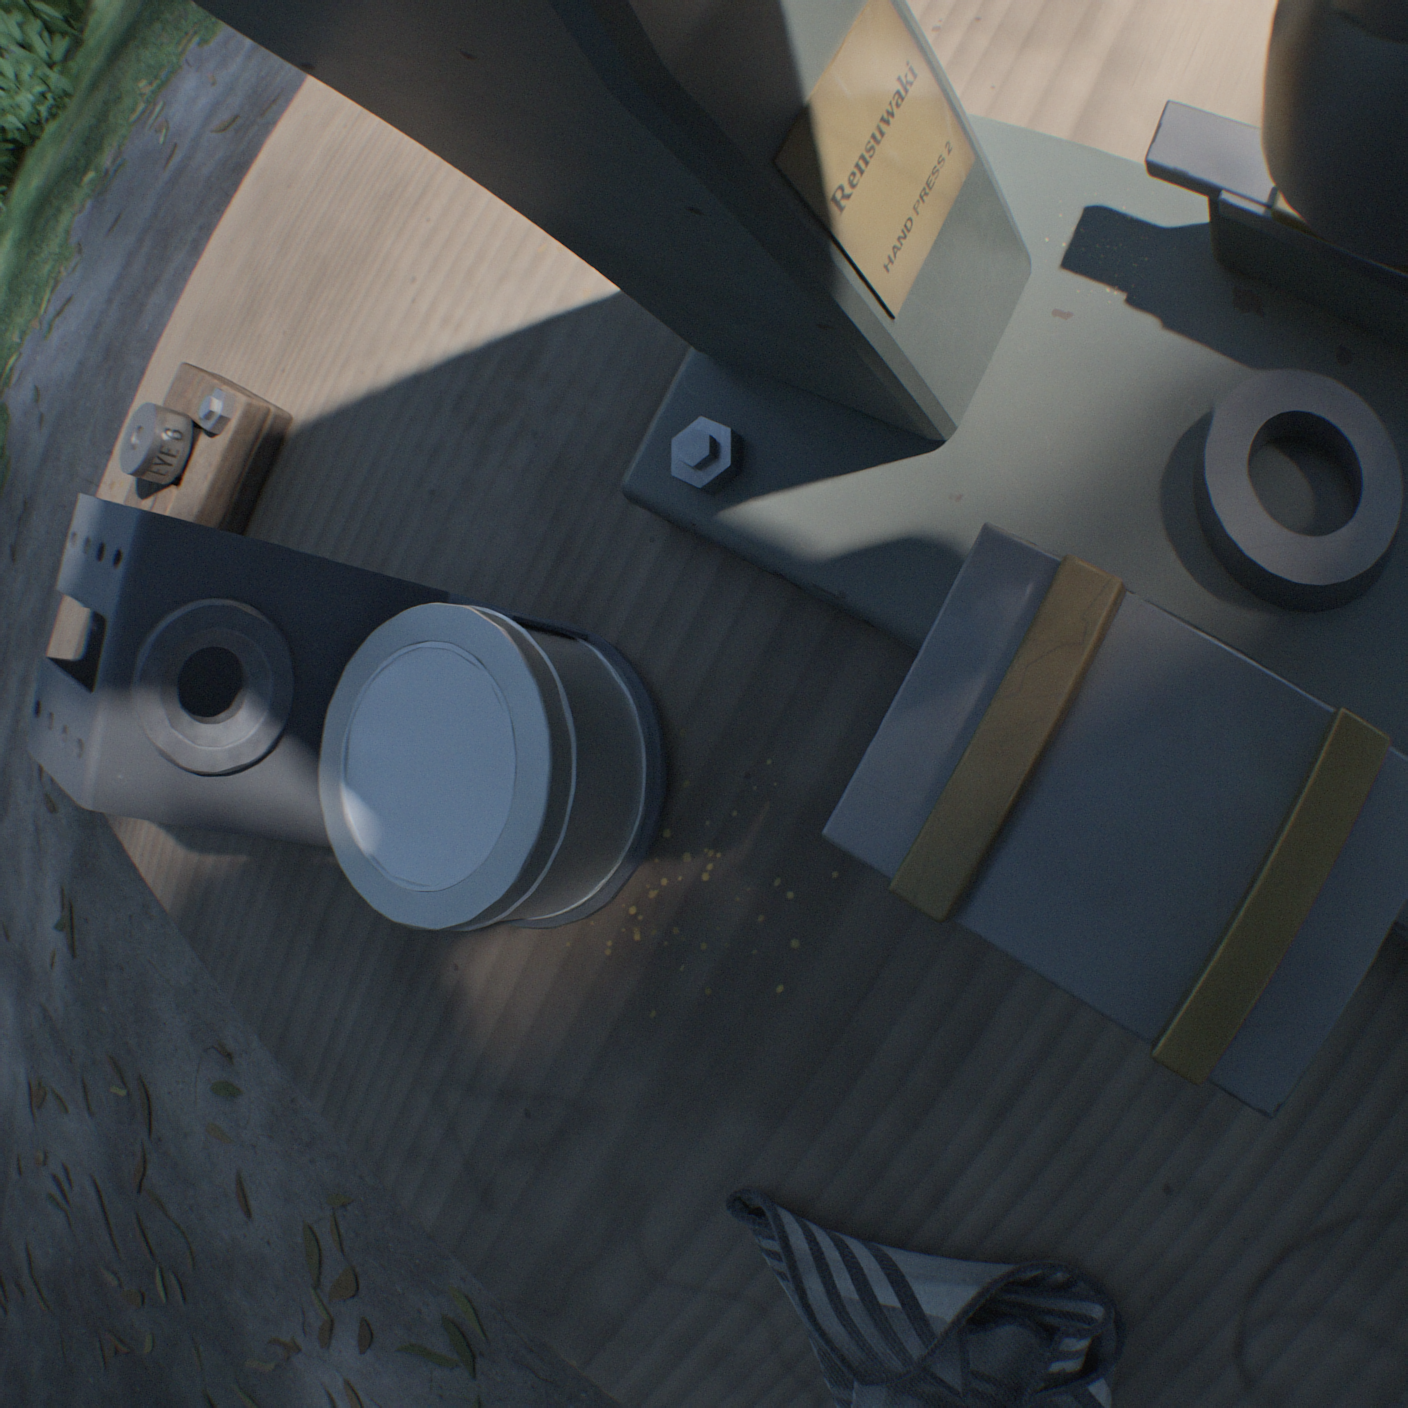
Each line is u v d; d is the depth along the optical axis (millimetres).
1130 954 114
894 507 169
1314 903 98
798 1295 153
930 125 108
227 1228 1559
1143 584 146
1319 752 100
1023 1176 158
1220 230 128
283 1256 1463
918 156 110
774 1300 178
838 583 173
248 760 205
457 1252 222
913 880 125
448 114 98
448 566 243
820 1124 179
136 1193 1752
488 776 178
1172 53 158
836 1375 163
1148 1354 137
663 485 194
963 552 162
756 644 198
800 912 187
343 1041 248
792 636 194
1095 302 152
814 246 105
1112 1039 154
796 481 179
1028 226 159
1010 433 159
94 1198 1893
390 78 90
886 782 134
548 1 59
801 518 178
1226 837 110
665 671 208
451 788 182
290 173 320
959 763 124
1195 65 155
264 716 206
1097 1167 151
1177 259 144
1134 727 118
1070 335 155
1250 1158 136
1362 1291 120
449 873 181
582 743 181
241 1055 1539
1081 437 153
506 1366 1190
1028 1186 157
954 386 151
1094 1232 148
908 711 134
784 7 79
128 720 190
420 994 234
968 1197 162
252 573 202
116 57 2939
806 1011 184
